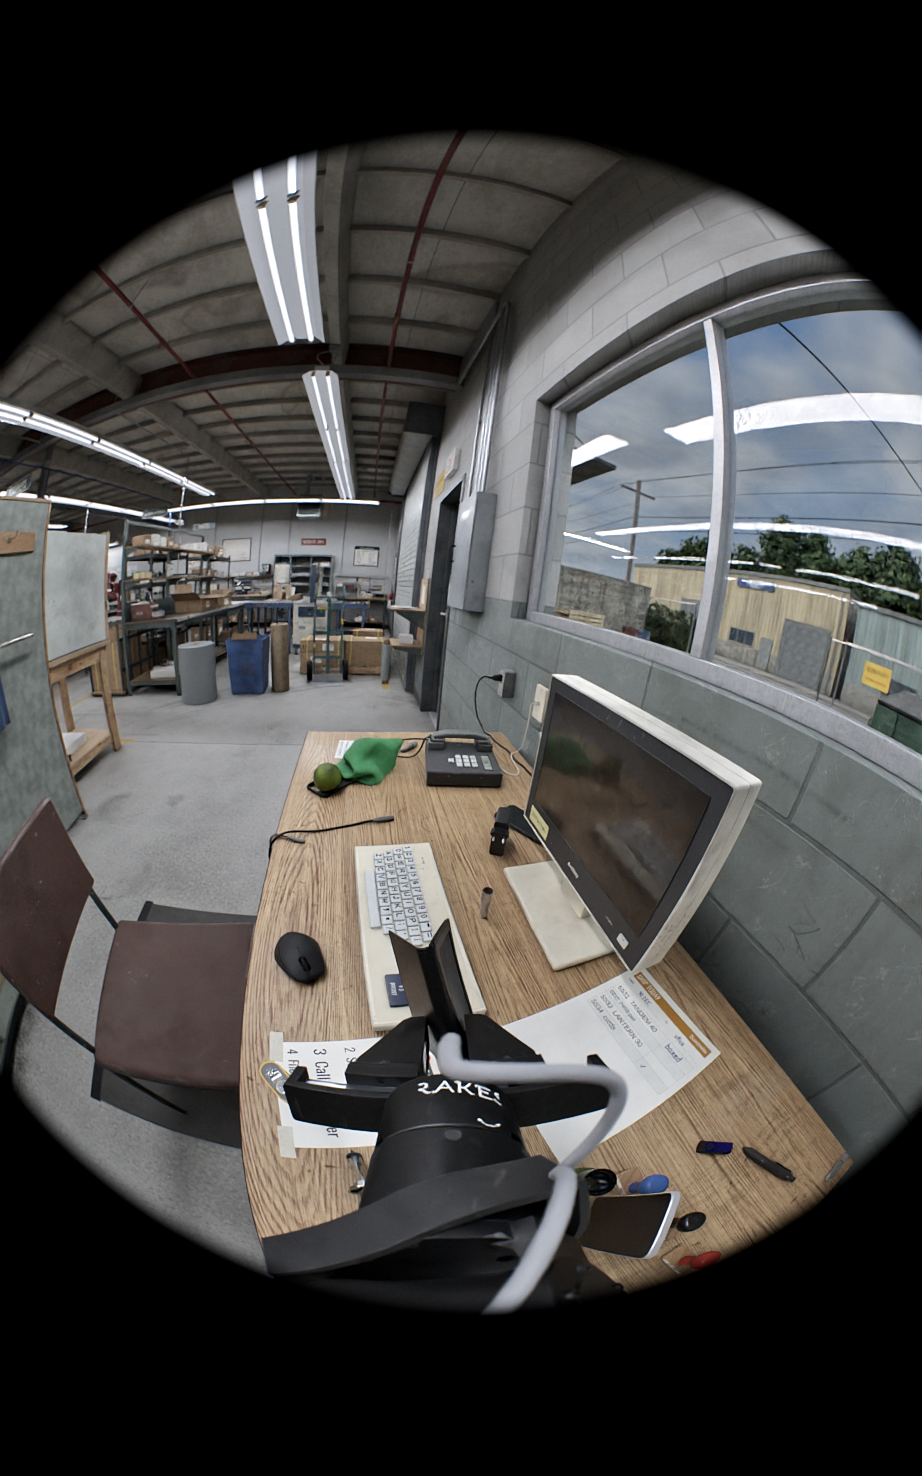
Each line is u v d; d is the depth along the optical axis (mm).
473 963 468
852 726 344
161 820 1499
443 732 1065
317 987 383
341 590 8978
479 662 1862
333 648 4553
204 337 1238
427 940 473
